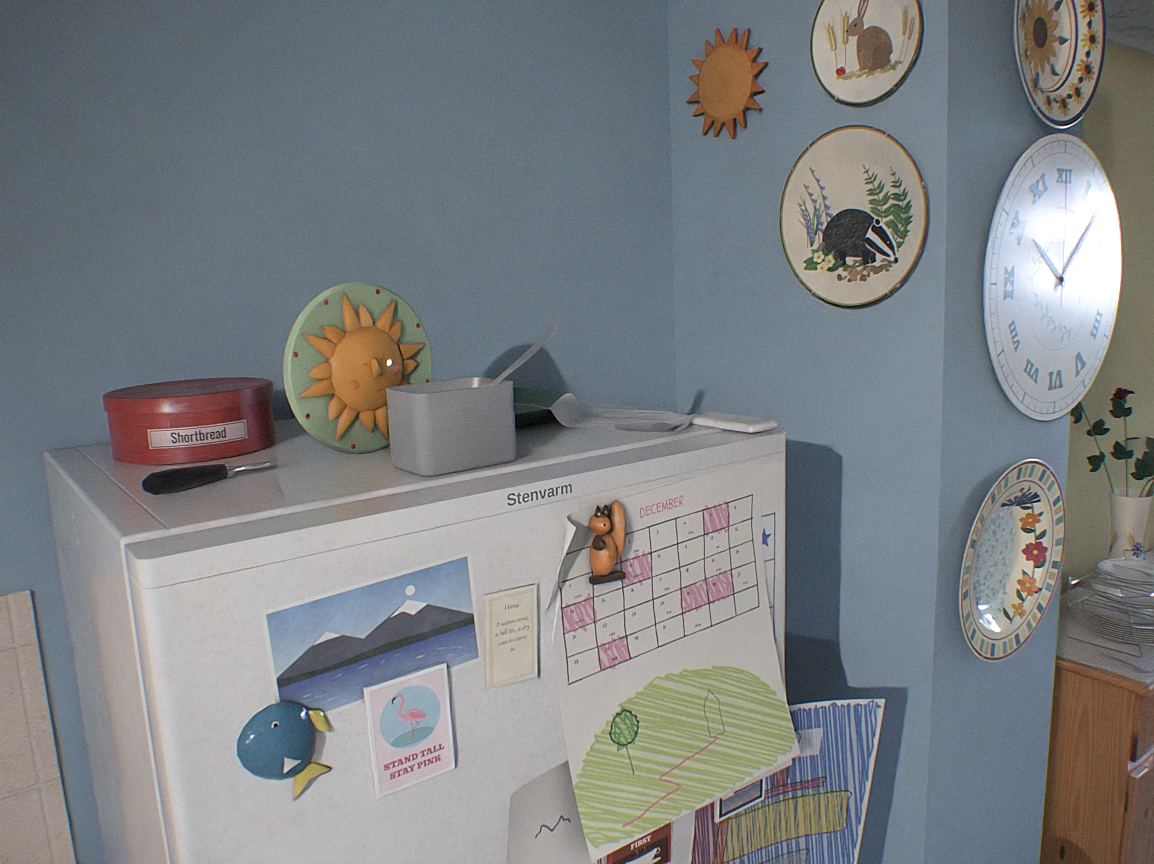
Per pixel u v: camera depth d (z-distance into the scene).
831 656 1.552
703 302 1.689
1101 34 1.409
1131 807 2.029
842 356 1.454
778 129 1.495
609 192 1.630
